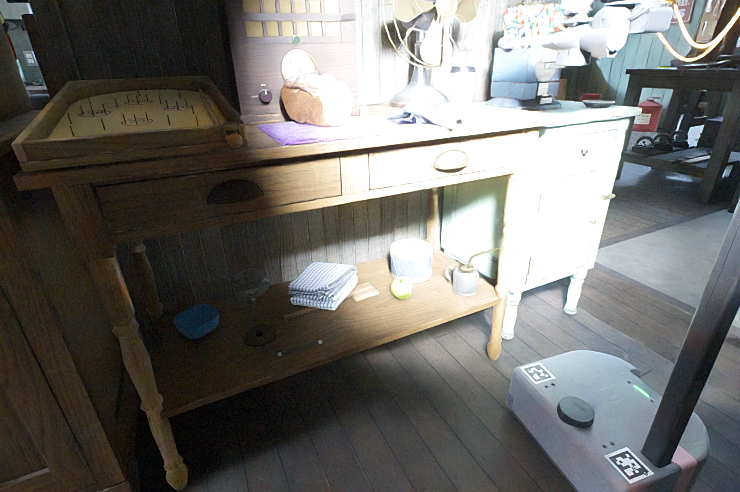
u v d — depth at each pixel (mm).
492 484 900
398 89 1291
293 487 905
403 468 940
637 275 1718
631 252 1915
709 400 1099
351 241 1430
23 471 744
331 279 1108
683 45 4430
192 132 602
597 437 822
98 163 568
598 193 1244
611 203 2536
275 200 740
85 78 934
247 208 723
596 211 1275
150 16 944
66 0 870
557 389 942
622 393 926
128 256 1085
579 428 843
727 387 1140
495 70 1212
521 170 983
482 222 1329
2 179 588
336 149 718
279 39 862
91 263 643
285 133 763
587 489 815
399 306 1133
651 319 1436
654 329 1384
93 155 561
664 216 2317
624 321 1429
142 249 1027
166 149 598
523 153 965
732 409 1070
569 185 1169
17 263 609
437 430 1033
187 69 1016
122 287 685
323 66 919
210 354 967
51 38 854
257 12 833
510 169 974
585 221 1269
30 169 536
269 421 1071
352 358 1288
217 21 1006
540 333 1379
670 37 4528
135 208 642
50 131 648
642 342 1324
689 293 1582
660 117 4788
